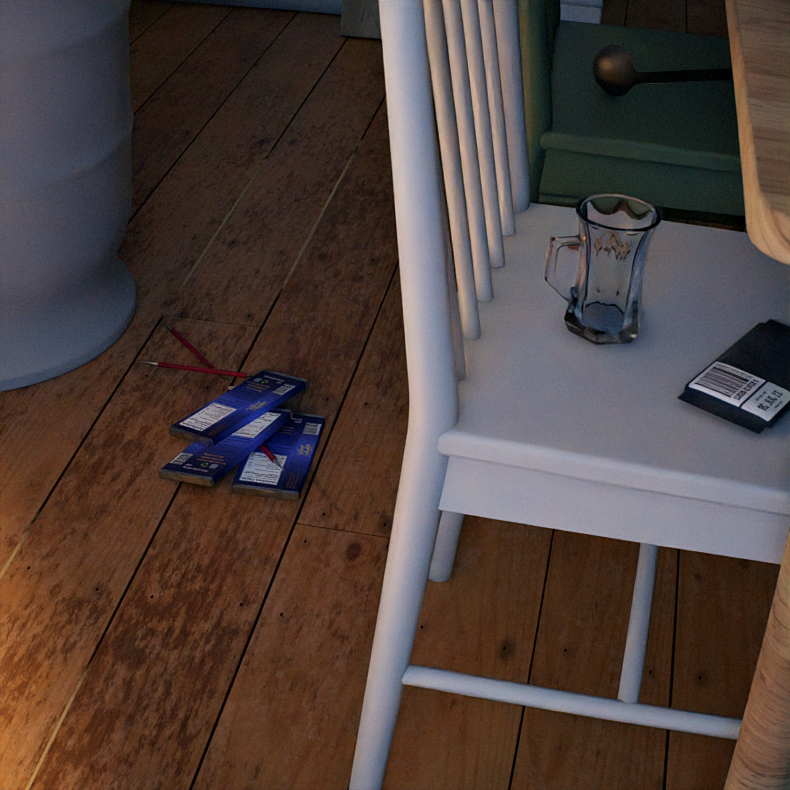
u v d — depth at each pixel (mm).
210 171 2468
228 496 1706
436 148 933
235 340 2002
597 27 1817
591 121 1537
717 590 1595
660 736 1402
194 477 1695
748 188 725
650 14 3355
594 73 1596
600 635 1528
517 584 1594
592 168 1527
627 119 1549
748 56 870
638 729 1410
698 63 1725
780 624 920
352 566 1609
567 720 1419
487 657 1493
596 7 3094
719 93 1640
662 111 1577
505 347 1132
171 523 1658
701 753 1382
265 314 2065
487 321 1164
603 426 1045
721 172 1507
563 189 1545
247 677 1453
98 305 1955
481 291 1186
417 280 970
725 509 1021
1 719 1379
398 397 1900
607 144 1500
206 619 1524
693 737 1401
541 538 1664
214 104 2729
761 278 1252
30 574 1568
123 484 1715
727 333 1167
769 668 941
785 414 1061
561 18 3120
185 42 3029
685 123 1551
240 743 1375
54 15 1647
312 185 2435
